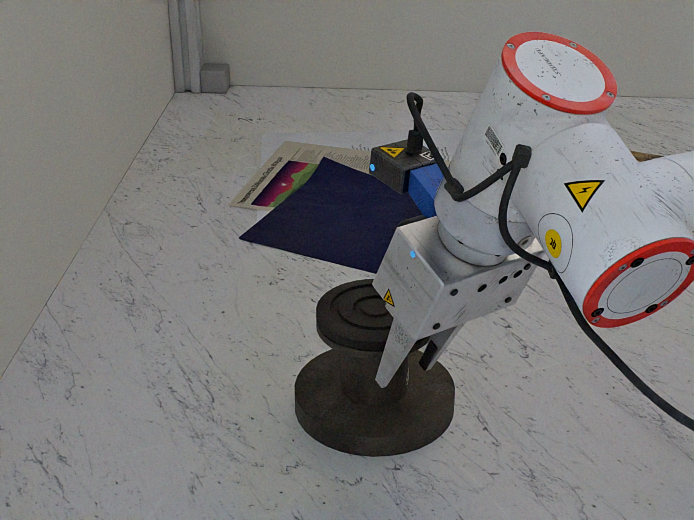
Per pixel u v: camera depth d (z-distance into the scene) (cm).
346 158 149.5
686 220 66.5
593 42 165.8
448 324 84.5
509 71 70.1
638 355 108.8
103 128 135.1
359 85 172.3
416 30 167.2
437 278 79.2
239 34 169.9
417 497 91.0
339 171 143.9
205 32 170.2
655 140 154.9
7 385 104.6
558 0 163.2
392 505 90.1
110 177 138.9
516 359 108.2
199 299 118.1
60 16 118.2
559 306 116.7
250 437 97.8
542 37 73.9
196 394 103.3
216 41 170.8
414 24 166.8
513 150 70.8
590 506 90.0
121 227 132.4
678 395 103.1
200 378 105.6
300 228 131.9
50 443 97.1
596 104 70.2
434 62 169.5
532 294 118.9
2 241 104.7
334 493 91.4
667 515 89.1
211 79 169.9
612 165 67.3
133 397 102.9
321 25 168.1
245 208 136.8
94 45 130.3
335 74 171.8
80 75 125.6
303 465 94.5
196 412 100.9
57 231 120.0
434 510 89.6
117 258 125.9
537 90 69.5
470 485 92.2
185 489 91.9
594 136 68.8
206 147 153.0
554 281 121.2
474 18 165.6
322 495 91.2
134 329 113.0
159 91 161.7
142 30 151.1
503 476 93.2
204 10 168.5
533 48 72.6
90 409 101.4
